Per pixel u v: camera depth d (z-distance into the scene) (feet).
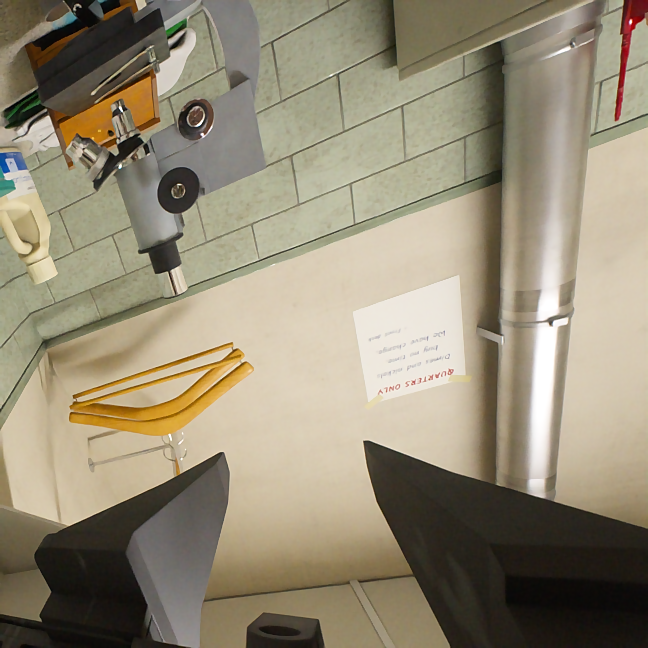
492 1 1.723
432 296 3.013
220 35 0.904
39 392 3.264
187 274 3.215
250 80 0.928
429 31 2.086
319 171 2.759
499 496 0.245
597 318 2.911
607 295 2.836
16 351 3.035
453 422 3.442
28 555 1.959
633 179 2.527
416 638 3.771
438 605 0.294
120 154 1.020
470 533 0.216
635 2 1.908
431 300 3.027
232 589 4.834
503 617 0.198
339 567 4.404
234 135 0.977
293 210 2.891
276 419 3.696
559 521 0.206
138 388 2.965
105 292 3.388
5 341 2.918
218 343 3.450
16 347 3.058
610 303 2.855
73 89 0.959
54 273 2.680
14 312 3.235
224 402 3.700
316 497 4.025
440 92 2.474
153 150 1.039
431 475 0.296
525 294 2.616
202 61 2.588
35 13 1.131
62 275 3.379
